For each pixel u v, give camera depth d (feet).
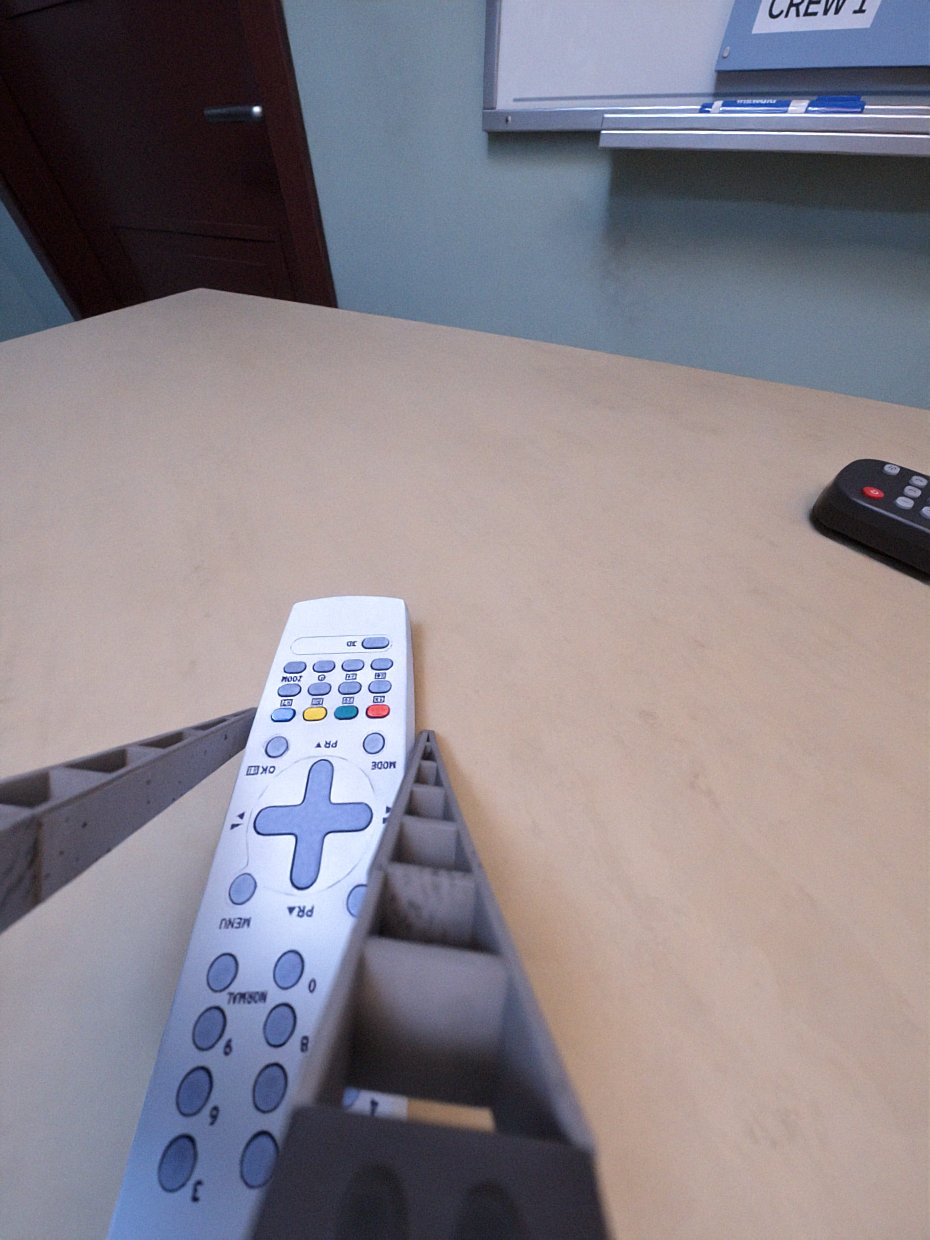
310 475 0.878
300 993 0.295
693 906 0.386
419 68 1.472
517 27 1.267
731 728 0.502
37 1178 0.281
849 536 0.705
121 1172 0.284
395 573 0.681
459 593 0.651
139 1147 0.247
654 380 1.215
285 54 1.604
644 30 1.153
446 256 1.864
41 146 2.959
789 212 1.277
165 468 0.900
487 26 1.286
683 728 0.503
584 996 0.345
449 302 1.999
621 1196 0.277
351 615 0.529
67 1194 0.277
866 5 0.941
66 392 1.178
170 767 0.324
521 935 0.373
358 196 1.872
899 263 1.235
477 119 1.491
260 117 1.966
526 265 1.734
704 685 0.542
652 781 0.462
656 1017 0.337
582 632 0.600
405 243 1.912
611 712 0.517
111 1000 0.343
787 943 0.367
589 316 1.747
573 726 0.505
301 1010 0.289
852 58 0.999
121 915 0.382
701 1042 0.327
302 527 0.762
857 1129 0.295
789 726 0.504
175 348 1.418
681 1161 0.287
